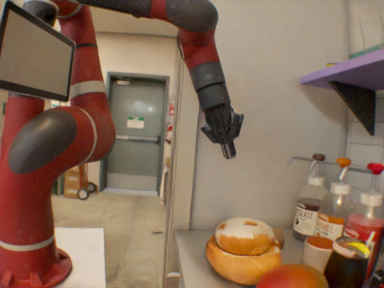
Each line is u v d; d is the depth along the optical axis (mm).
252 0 735
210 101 535
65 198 3451
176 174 714
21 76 390
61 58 512
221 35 729
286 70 757
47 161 392
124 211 3233
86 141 458
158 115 4392
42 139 379
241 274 432
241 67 740
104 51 3989
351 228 453
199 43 500
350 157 767
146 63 4078
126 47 4027
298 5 754
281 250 603
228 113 532
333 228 532
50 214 457
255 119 751
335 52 776
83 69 584
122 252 2107
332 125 785
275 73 753
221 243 512
